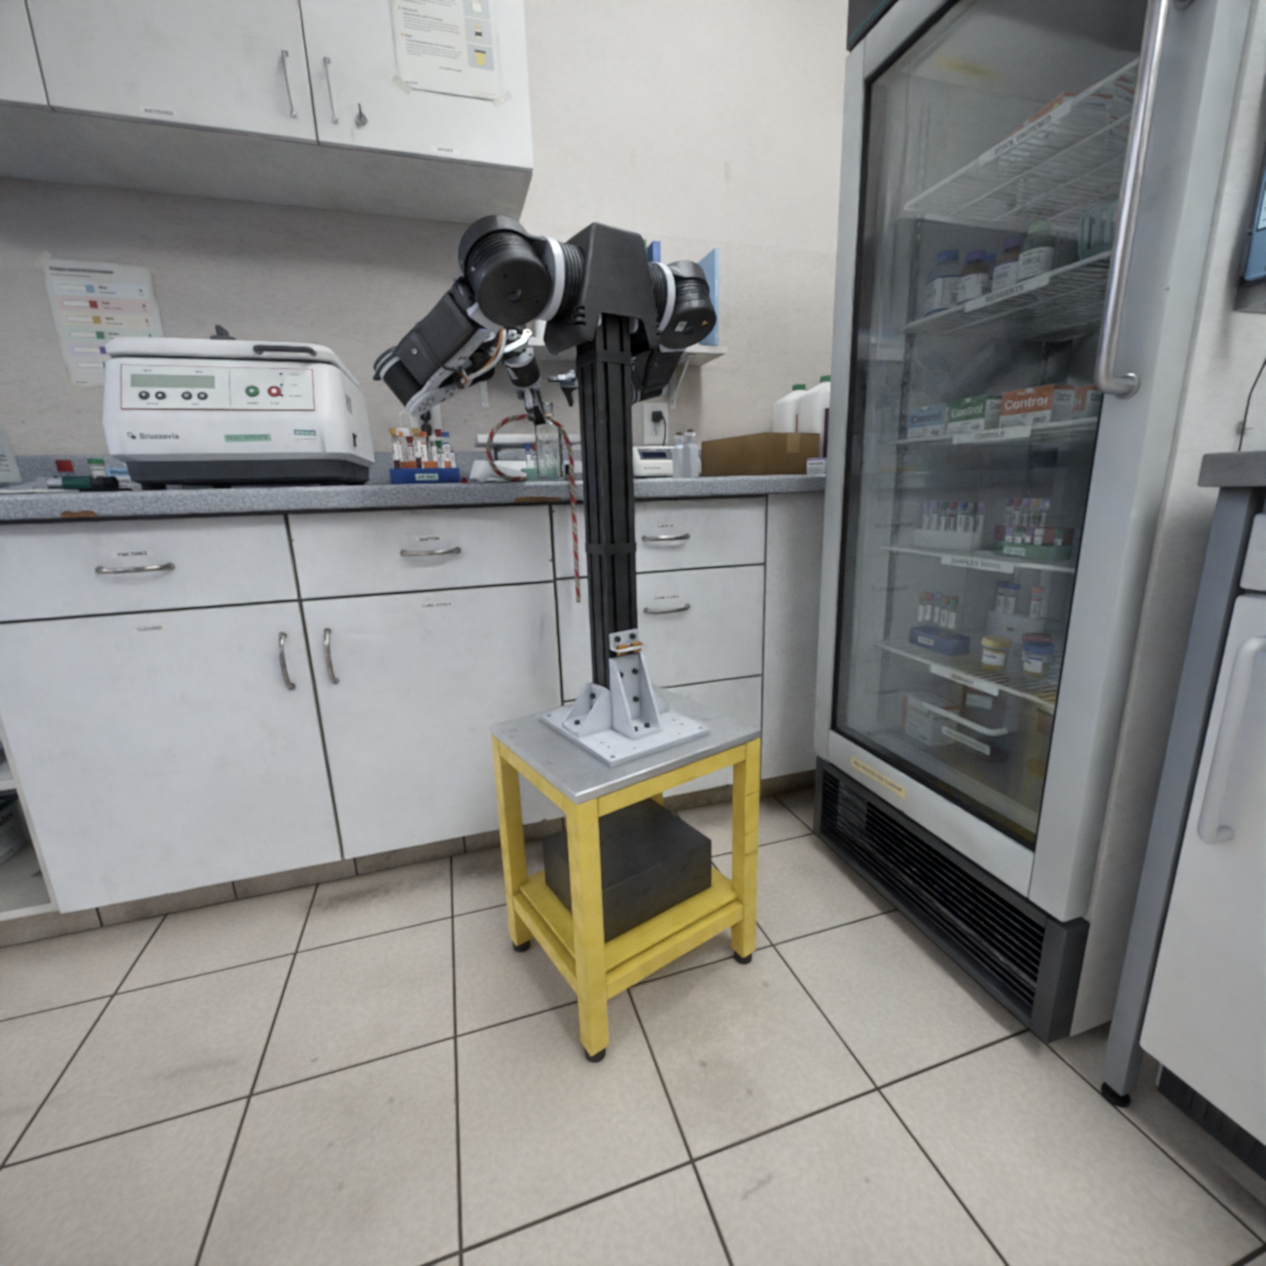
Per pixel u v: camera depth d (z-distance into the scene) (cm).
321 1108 87.1
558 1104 86.7
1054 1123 82.2
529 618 128.5
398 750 126.1
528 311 81.1
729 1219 72.5
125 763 110.9
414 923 124.1
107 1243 71.9
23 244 135.2
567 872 102.5
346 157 128.2
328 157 128.0
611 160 168.7
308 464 112.3
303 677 117.2
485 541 122.2
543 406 116.8
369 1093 89.1
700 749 93.7
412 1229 72.4
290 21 116.6
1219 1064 71.6
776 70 177.0
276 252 149.8
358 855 128.4
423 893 133.3
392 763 126.3
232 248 146.9
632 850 105.1
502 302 78.3
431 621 122.4
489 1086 89.6
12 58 106.1
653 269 88.5
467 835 146.4
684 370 177.7
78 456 144.9
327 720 120.3
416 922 124.4
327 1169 79.2
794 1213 72.9
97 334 142.4
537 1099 87.5
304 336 155.4
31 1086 91.7
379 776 126.0
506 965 112.4
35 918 121.3
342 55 120.2
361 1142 82.3
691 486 129.1
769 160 182.1
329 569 114.4
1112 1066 84.0
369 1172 78.7
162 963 115.4
